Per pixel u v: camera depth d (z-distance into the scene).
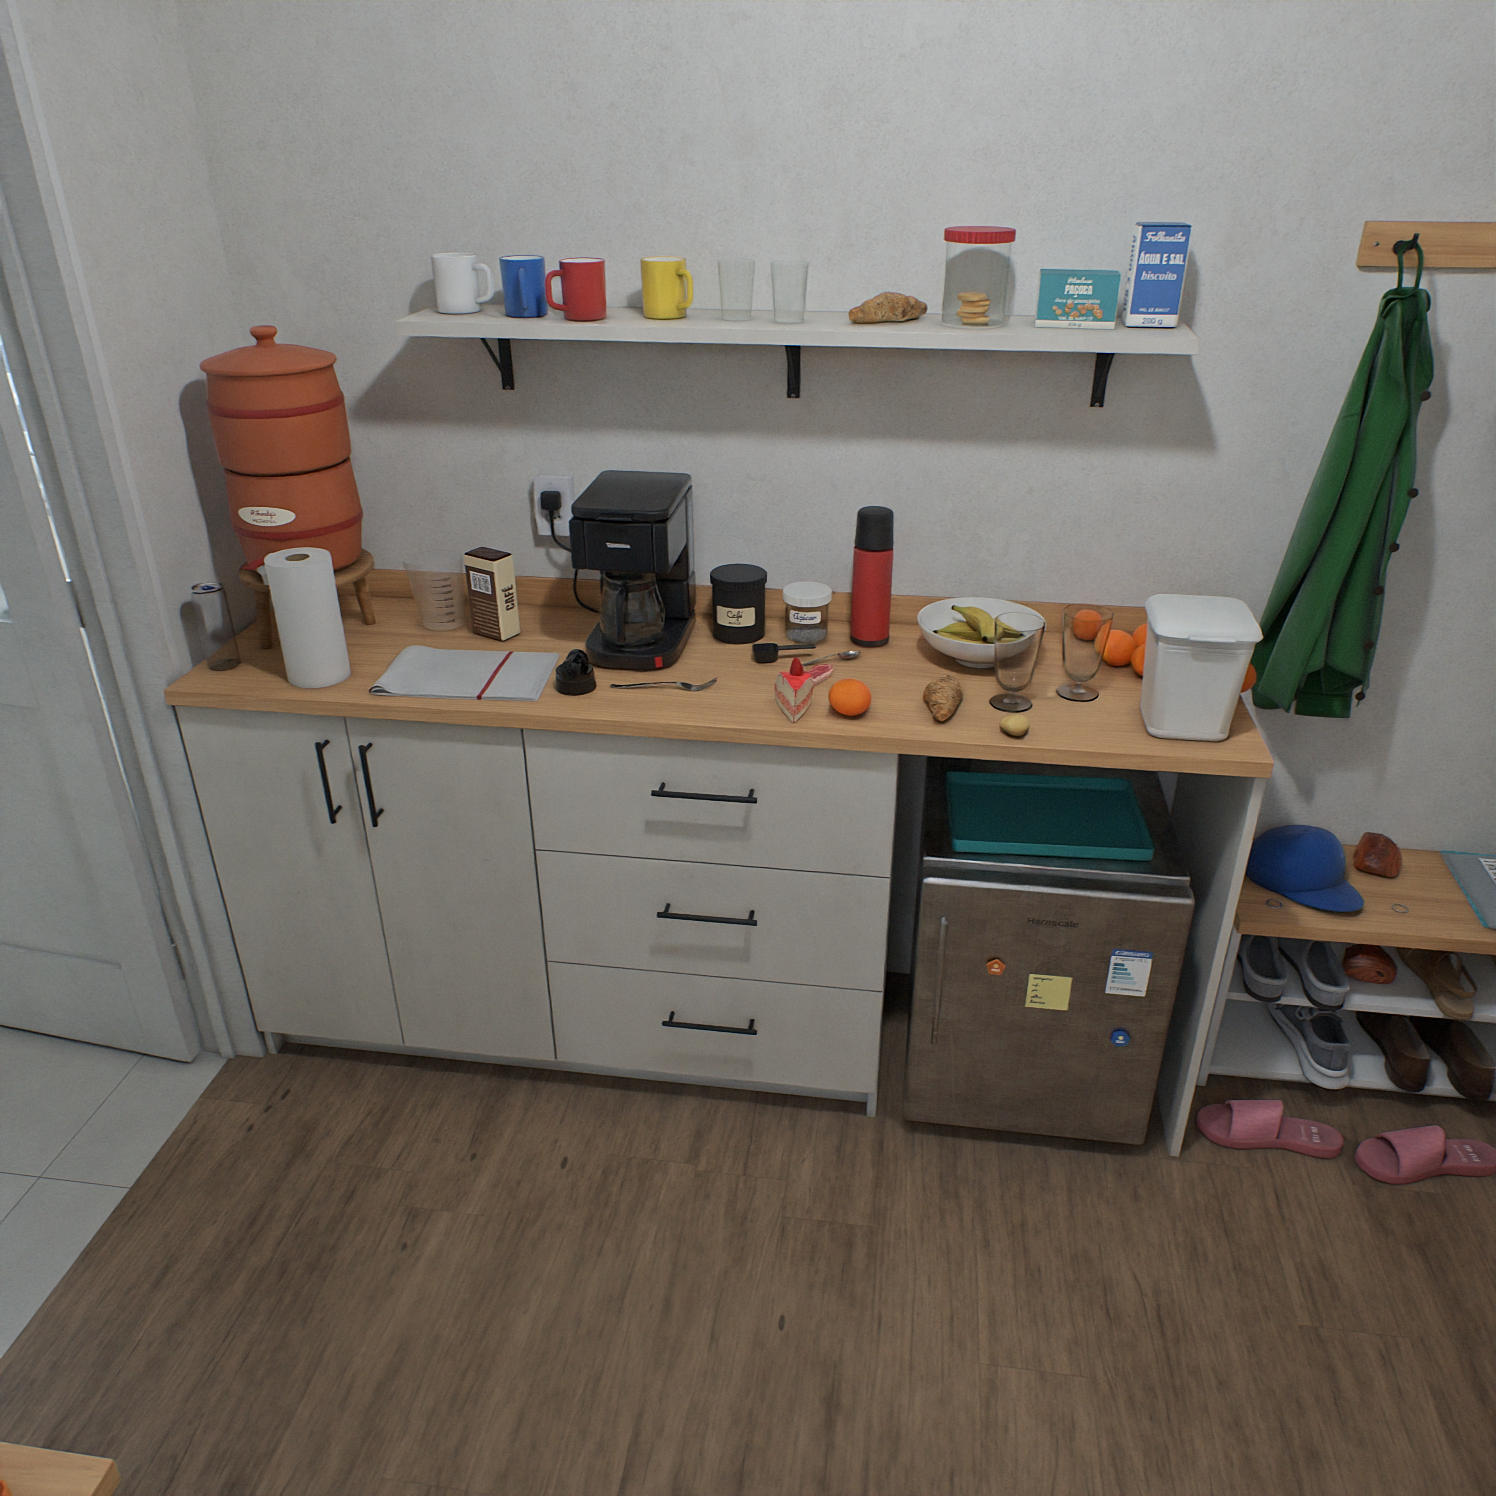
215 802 2.309
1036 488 2.297
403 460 2.455
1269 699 2.363
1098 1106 2.316
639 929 2.306
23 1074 2.588
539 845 2.246
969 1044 2.290
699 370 2.284
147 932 2.444
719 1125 2.455
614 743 2.118
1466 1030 2.566
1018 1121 2.364
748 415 2.310
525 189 2.176
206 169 2.238
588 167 2.144
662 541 2.115
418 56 2.099
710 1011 2.377
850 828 2.130
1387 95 1.923
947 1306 2.084
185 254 2.193
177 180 2.156
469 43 2.078
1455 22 1.866
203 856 2.384
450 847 2.279
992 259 2.119
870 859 2.155
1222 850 2.143
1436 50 1.886
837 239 2.140
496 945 2.377
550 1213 2.260
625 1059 2.471
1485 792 2.456
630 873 2.246
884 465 2.318
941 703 2.058
